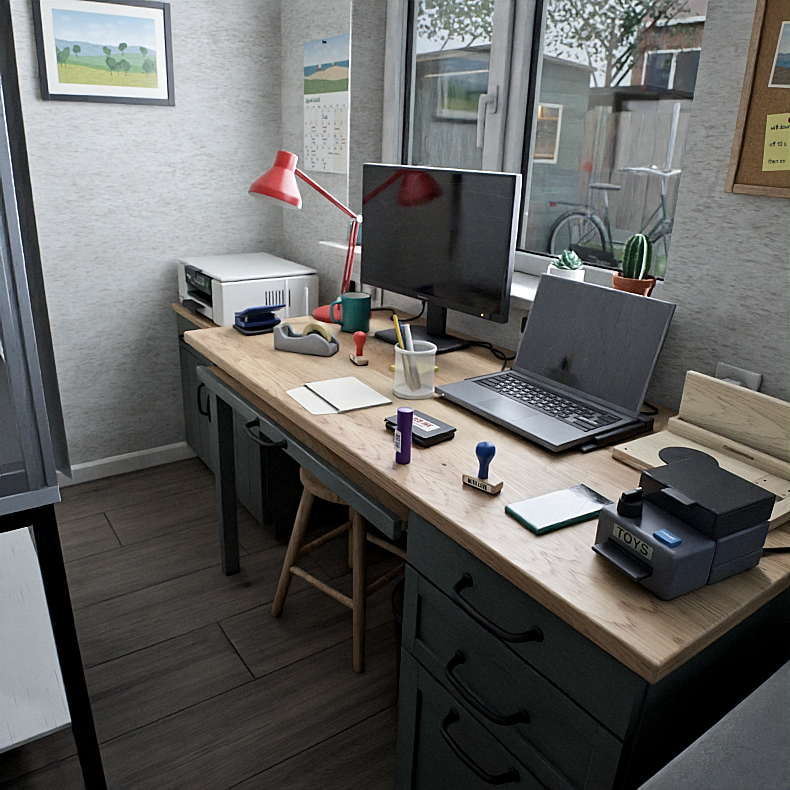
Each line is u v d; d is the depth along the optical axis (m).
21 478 0.940
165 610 1.790
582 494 0.947
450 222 1.523
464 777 1.013
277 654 1.653
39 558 0.999
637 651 0.661
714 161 1.167
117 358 2.387
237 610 1.804
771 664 0.942
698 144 1.185
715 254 1.197
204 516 2.252
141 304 2.378
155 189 2.282
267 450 1.995
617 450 1.075
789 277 1.096
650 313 1.182
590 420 1.174
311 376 1.411
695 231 1.221
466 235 1.492
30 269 0.902
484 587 0.876
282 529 2.135
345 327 1.738
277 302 2.180
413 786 1.154
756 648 0.874
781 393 1.141
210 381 1.618
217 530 2.174
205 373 1.640
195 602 1.827
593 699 0.744
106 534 2.122
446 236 1.542
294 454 1.282
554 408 1.225
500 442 1.128
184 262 2.306
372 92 2.118
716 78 1.135
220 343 1.615
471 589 0.901
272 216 2.564
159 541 2.099
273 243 2.601
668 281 1.286
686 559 0.717
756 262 1.138
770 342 1.142
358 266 2.201
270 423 1.359
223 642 1.684
